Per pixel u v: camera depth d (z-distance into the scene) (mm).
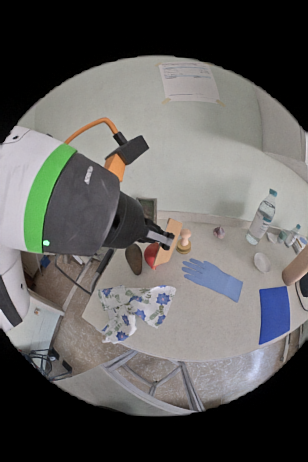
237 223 432
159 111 193
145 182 447
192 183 394
